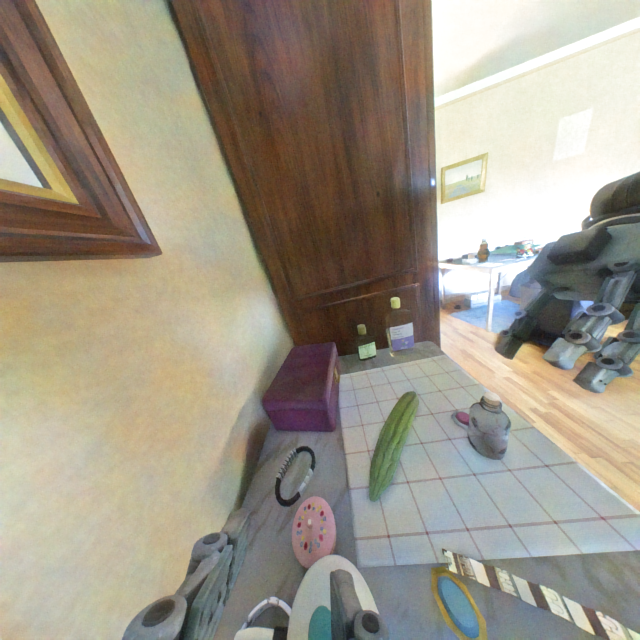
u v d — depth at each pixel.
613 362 0.175
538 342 1.363
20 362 0.122
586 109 1.740
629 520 0.164
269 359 0.479
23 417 0.119
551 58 1.639
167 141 0.298
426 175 0.440
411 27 0.355
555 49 1.609
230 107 0.421
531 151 1.886
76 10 0.206
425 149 0.422
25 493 0.114
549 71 1.670
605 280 0.177
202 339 0.277
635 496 0.640
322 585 0.121
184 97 0.371
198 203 0.339
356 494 0.232
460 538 0.179
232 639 0.161
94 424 0.149
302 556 0.180
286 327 0.670
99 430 0.151
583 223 0.248
